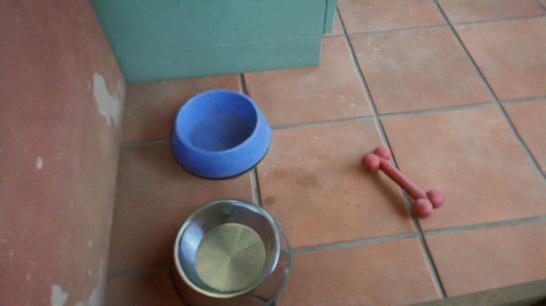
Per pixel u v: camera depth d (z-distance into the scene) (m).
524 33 0.934
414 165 0.723
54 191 0.477
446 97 0.819
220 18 0.743
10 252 0.378
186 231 0.601
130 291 0.596
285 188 0.697
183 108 0.733
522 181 0.703
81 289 0.518
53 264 0.455
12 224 0.387
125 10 0.703
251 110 0.743
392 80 0.847
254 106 0.733
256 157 0.715
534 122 0.780
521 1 1.005
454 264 0.617
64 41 0.557
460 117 0.788
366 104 0.809
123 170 0.720
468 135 0.762
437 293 0.592
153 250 0.633
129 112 0.799
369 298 0.589
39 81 0.473
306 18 0.769
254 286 0.545
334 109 0.802
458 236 0.644
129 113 0.798
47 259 0.443
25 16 0.459
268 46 0.812
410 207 0.677
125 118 0.790
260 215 0.613
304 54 0.842
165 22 0.734
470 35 0.930
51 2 0.531
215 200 0.684
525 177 0.707
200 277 0.599
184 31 0.755
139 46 0.769
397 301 0.586
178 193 0.692
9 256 0.376
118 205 0.679
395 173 0.683
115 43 0.756
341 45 0.912
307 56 0.848
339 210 0.672
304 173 0.714
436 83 0.842
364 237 0.644
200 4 0.714
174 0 0.700
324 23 0.788
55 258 0.461
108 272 0.613
